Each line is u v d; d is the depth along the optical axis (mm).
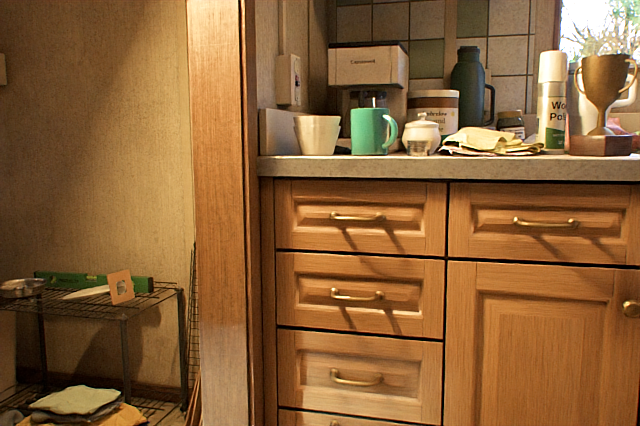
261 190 1190
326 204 1165
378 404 1185
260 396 1226
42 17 1974
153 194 1952
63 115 2005
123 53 1910
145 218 1973
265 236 1201
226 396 1201
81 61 1957
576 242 1041
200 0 1098
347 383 1148
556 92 1172
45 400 1420
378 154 1142
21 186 2093
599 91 1060
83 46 1947
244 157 1123
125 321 1612
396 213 1124
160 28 1863
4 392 2026
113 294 1735
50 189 2061
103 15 1911
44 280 1898
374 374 1179
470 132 1250
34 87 2021
